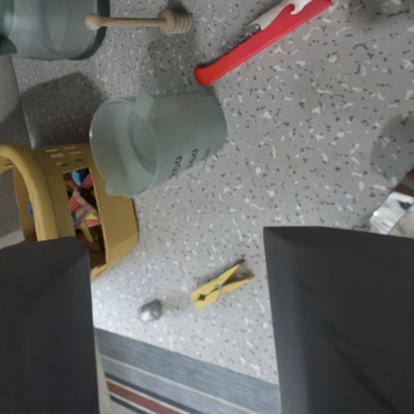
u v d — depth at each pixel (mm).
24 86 576
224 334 344
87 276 60
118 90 424
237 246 328
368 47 248
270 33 283
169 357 1623
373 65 246
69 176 441
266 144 303
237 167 323
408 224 236
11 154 353
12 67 600
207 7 333
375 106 247
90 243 449
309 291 56
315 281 55
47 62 525
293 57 283
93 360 59
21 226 506
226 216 334
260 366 320
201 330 363
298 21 268
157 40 378
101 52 441
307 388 58
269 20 281
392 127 241
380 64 243
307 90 277
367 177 253
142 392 1764
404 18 233
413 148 234
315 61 272
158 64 379
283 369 75
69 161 378
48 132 536
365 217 256
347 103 259
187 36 351
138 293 423
